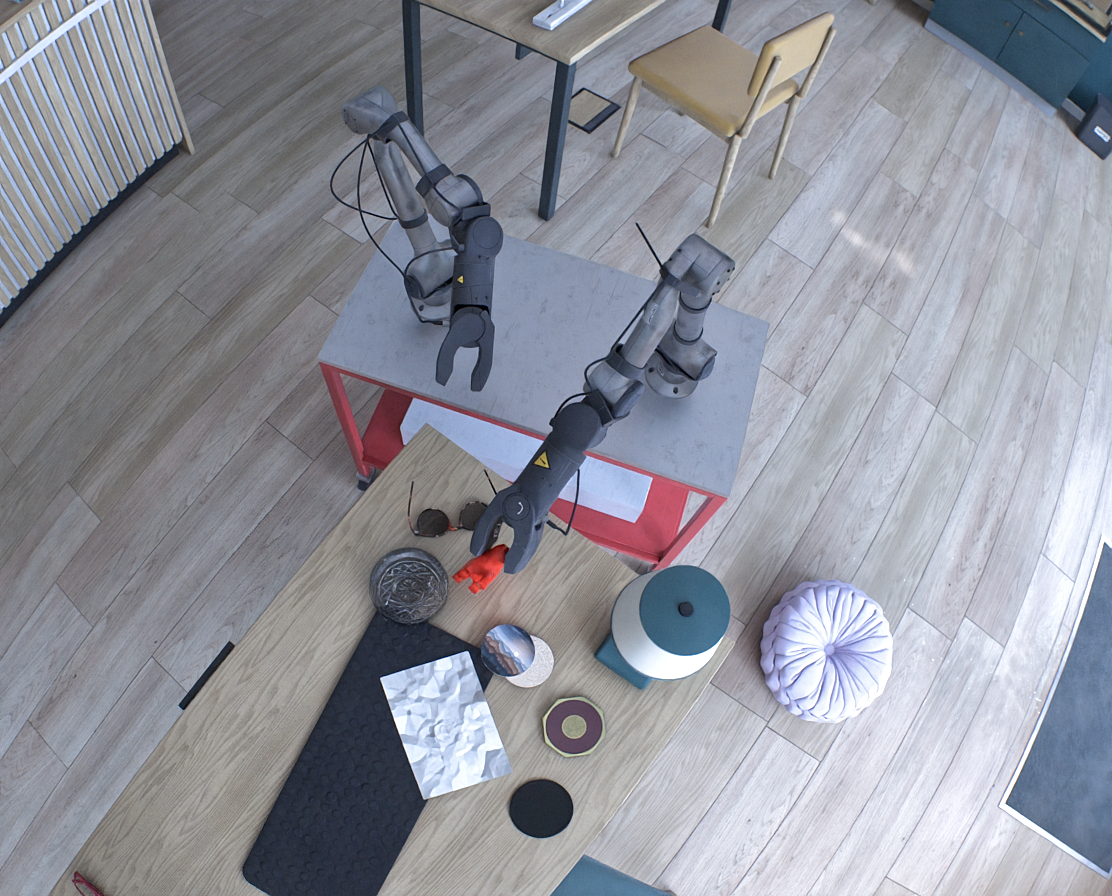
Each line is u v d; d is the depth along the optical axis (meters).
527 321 1.510
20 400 2.086
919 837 1.814
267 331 2.249
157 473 2.046
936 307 2.526
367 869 1.058
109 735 1.742
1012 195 2.862
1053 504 2.266
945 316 2.515
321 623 1.210
